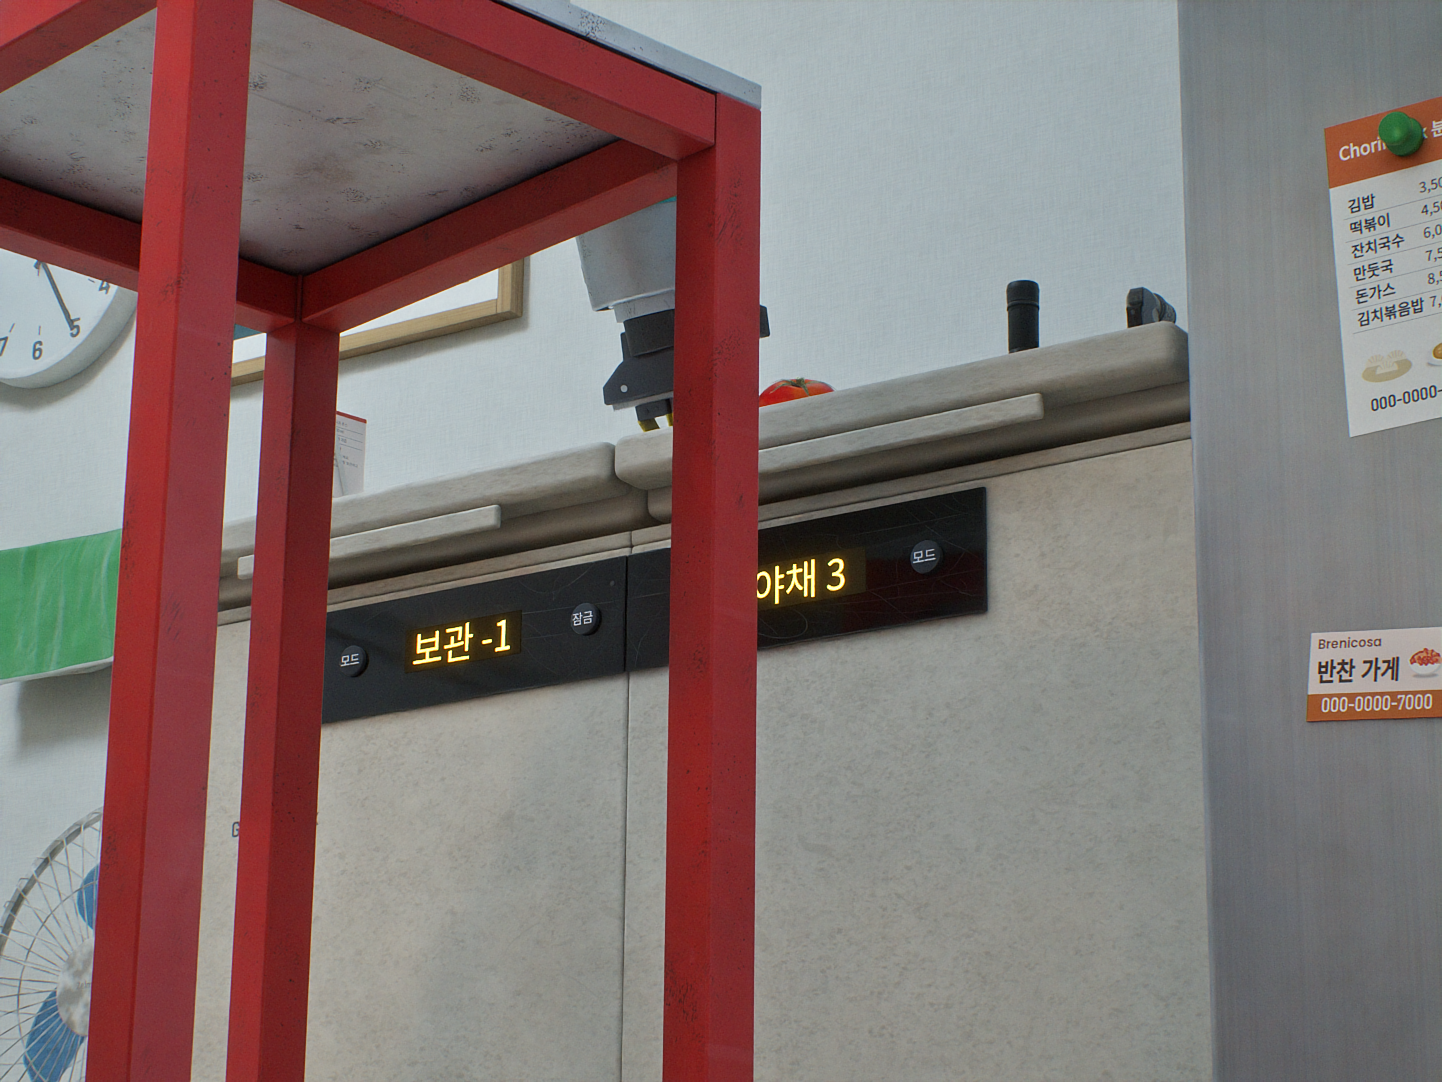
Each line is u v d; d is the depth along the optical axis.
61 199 2.130
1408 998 1.994
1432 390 2.087
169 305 1.673
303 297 2.245
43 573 3.739
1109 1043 2.206
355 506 2.656
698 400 1.930
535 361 3.500
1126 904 2.226
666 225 2.742
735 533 1.908
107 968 1.586
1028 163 3.221
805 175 3.367
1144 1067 2.188
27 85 1.982
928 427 2.375
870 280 3.289
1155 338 2.290
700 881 1.841
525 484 2.566
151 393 1.668
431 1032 2.518
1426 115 2.139
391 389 3.602
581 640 2.530
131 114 2.018
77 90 1.988
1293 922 2.047
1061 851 2.263
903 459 2.432
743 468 1.924
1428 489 2.072
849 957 2.333
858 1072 2.305
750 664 1.894
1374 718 2.051
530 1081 2.456
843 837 2.361
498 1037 2.482
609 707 2.504
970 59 3.291
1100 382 2.315
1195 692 2.238
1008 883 2.279
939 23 3.323
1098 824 2.253
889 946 2.318
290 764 2.158
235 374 3.705
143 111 2.014
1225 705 2.110
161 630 1.621
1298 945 2.041
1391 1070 1.988
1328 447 2.117
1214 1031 2.058
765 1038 2.354
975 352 3.198
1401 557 2.070
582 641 2.529
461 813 2.556
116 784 1.614
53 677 3.772
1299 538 2.112
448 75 1.962
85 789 3.699
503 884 2.516
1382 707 2.050
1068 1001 2.231
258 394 3.709
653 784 2.464
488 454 3.502
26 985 3.672
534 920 2.492
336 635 2.668
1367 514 2.090
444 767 2.577
